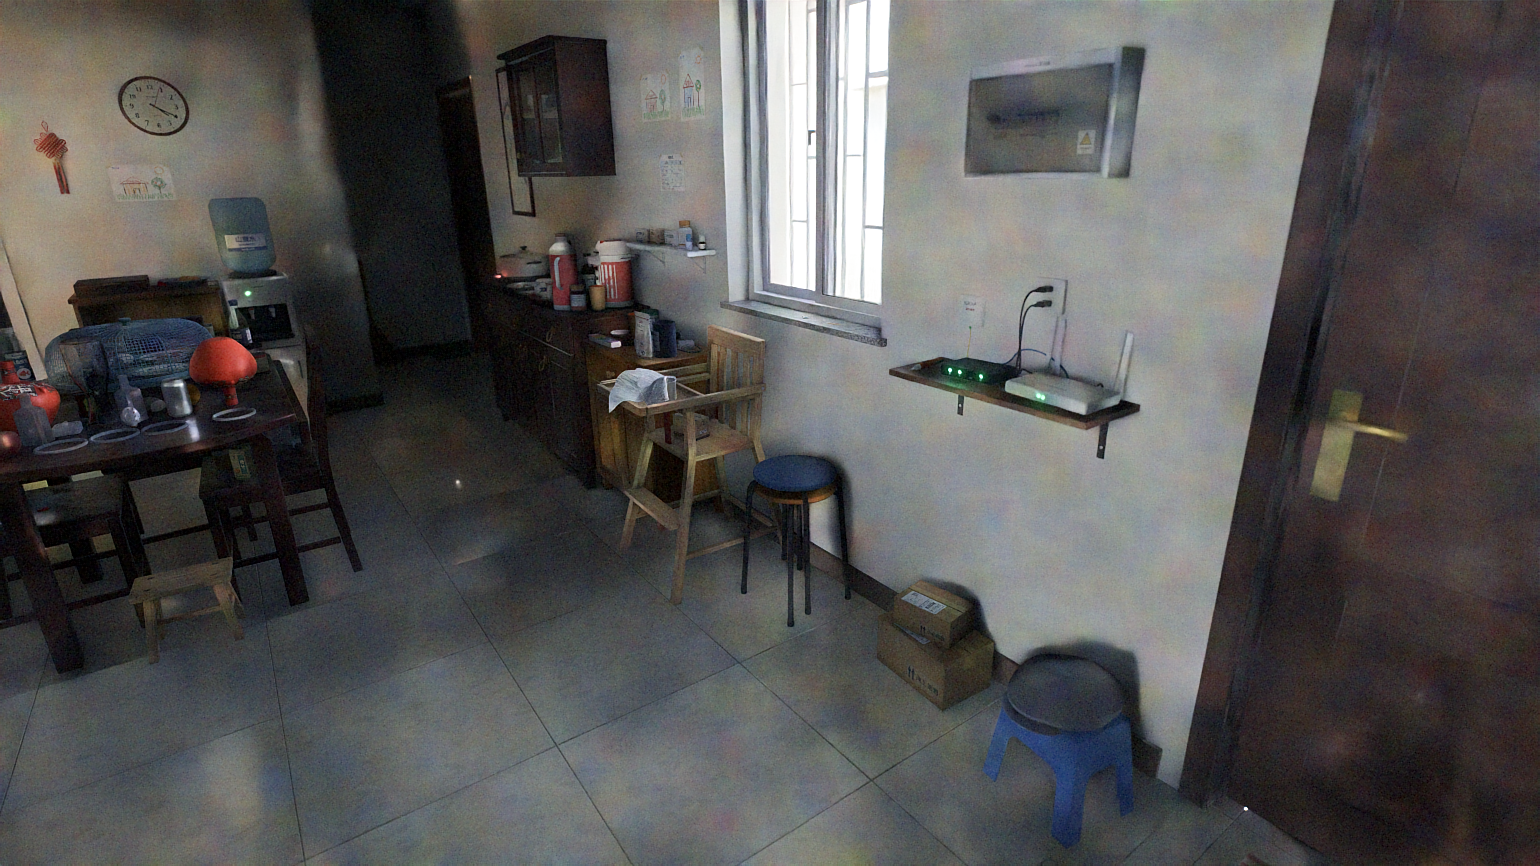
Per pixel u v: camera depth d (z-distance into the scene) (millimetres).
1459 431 1352
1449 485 1379
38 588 2312
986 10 1872
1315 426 1533
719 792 1897
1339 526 1534
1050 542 2036
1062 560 2016
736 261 3066
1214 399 1616
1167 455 1725
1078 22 1691
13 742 2116
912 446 2393
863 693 2241
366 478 3900
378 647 2506
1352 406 1471
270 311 4377
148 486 3856
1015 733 1836
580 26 3685
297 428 2583
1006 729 1862
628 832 1788
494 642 2520
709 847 1745
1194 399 1650
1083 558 1962
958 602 2242
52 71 3833
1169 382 1687
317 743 2089
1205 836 1746
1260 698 1733
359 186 5904
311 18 5469
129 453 2121
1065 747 1704
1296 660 1653
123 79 3993
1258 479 1567
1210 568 1696
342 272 4803
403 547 3173
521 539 3220
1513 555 1326
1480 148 1259
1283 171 1431
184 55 4110
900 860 1702
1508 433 1300
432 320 6462
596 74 3515
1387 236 1379
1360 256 1417
